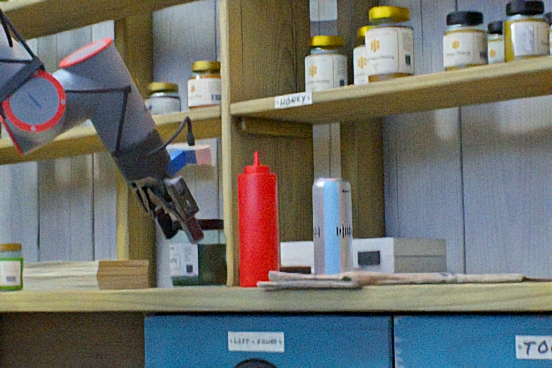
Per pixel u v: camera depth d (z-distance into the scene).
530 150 2.052
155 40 2.663
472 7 2.139
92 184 2.779
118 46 2.622
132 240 2.584
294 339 1.650
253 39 2.139
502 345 1.442
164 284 2.610
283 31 2.199
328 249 1.843
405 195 2.214
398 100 1.949
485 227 2.102
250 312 2.007
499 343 1.445
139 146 1.760
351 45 2.210
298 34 2.229
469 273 2.119
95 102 1.731
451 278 1.483
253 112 2.050
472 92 1.881
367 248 1.937
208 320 1.756
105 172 2.750
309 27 2.253
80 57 1.728
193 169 2.569
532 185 2.047
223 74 2.093
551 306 1.386
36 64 1.596
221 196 2.513
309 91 2.132
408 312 1.560
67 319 2.660
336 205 1.847
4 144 2.486
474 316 1.471
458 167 2.143
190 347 1.777
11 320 2.788
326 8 2.354
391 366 1.548
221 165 2.517
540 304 1.395
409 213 2.207
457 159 2.145
